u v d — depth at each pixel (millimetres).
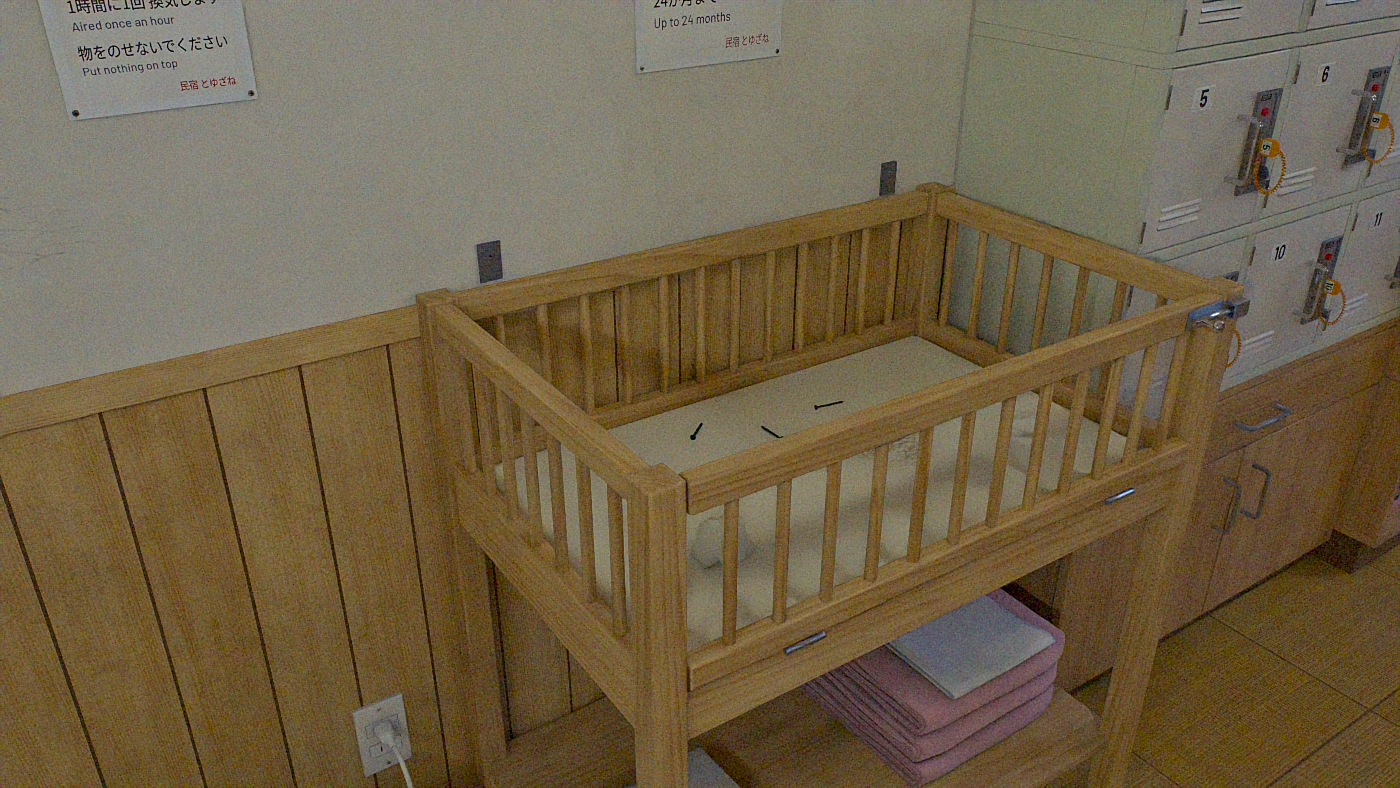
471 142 1287
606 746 1669
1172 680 2085
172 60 1076
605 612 1128
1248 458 1992
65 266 1097
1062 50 1535
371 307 1296
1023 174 1648
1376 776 1874
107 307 1134
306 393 1292
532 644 1646
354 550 1410
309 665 1439
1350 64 1668
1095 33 1484
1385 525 2351
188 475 1250
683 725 1064
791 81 1514
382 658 1501
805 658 1146
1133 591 1567
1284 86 1590
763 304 1644
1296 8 1530
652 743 1053
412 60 1212
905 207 1685
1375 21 1660
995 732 1643
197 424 1233
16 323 1092
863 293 1714
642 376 1566
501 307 1355
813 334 1728
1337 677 2093
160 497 1241
